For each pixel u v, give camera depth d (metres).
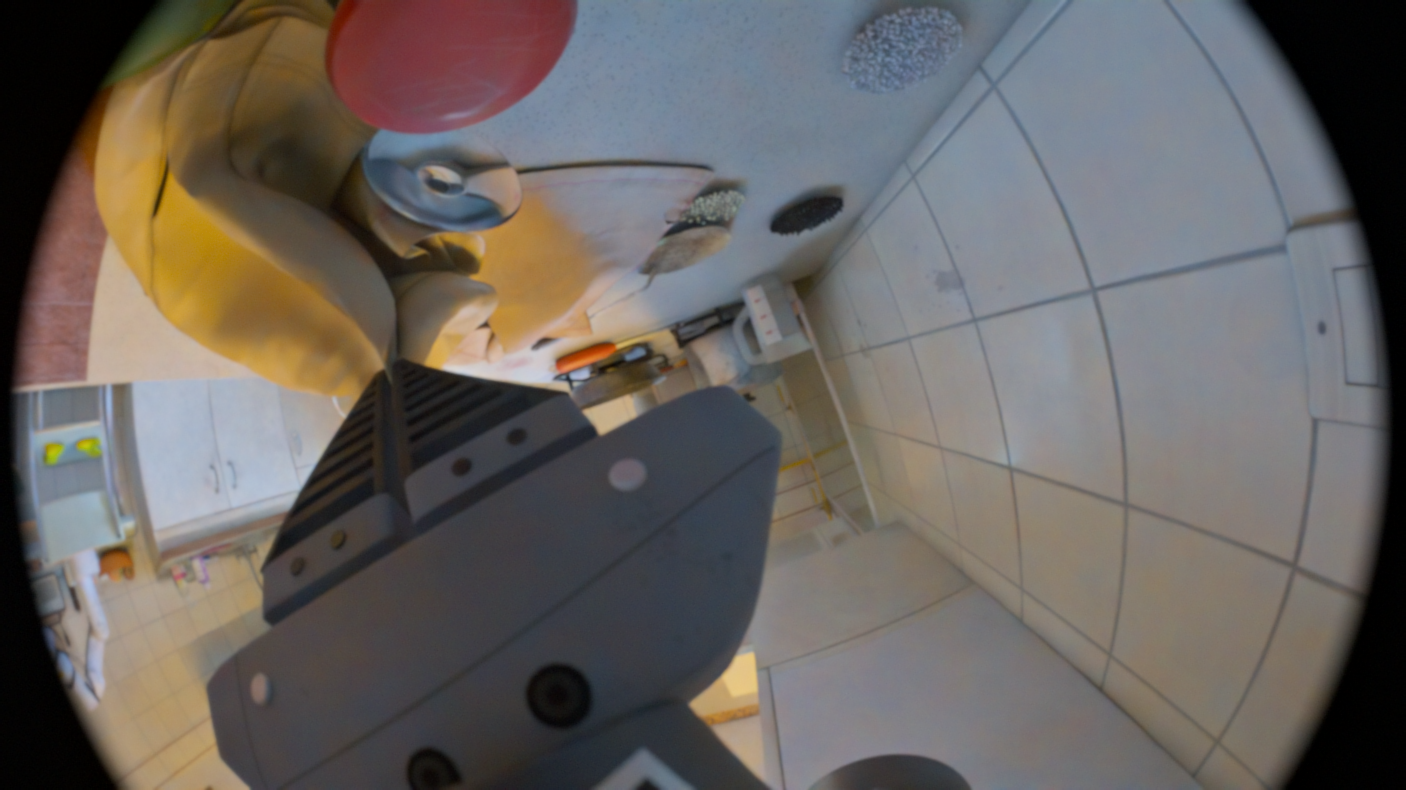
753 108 0.185
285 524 0.054
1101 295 0.155
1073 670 0.222
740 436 0.068
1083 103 0.097
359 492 0.064
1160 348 0.119
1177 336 0.104
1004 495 0.341
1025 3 0.078
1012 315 0.255
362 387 0.109
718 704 1.778
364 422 0.084
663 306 0.593
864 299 0.554
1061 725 0.179
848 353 0.728
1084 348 0.186
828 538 1.230
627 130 0.176
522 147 0.156
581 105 0.144
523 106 0.129
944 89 0.179
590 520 0.055
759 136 0.218
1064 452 0.234
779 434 0.072
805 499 1.653
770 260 0.534
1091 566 0.211
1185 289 0.089
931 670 0.341
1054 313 0.206
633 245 0.323
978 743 0.219
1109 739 0.129
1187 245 0.077
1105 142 0.099
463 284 0.145
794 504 1.658
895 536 0.682
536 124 0.144
